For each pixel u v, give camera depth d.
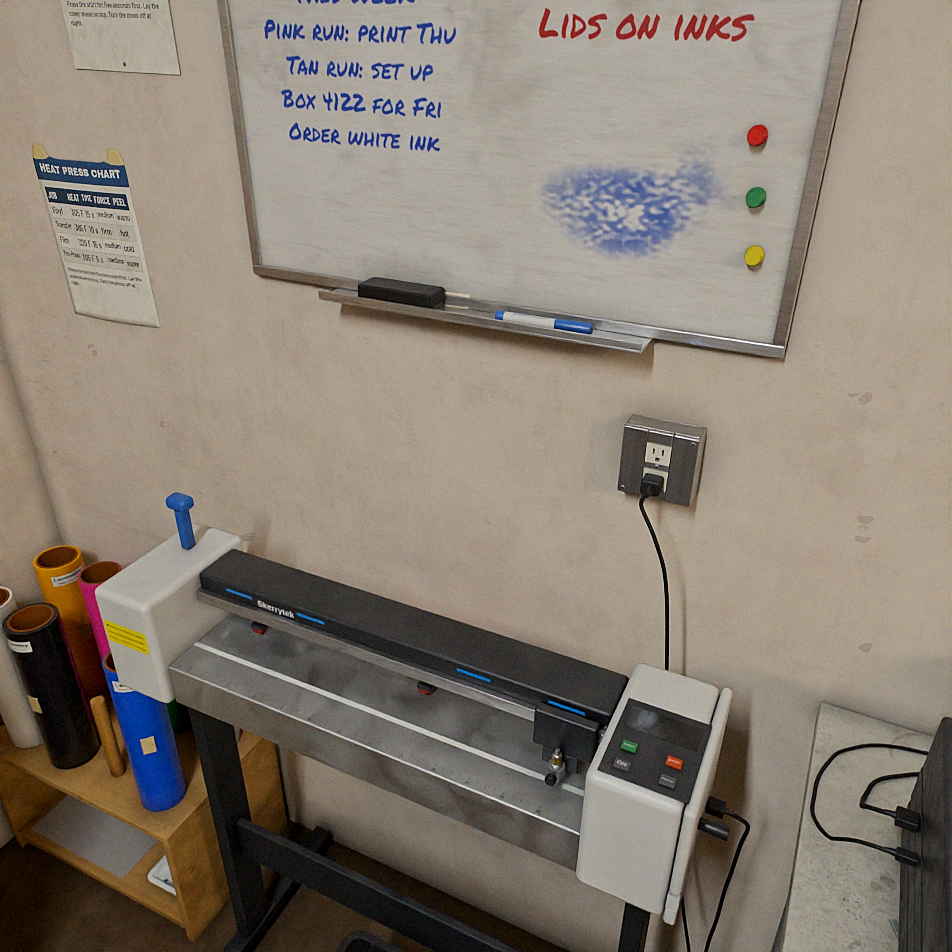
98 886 1.919
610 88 0.957
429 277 1.177
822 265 0.954
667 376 1.098
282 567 1.297
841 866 0.982
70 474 1.816
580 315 1.096
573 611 1.355
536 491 1.278
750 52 0.881
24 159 1.443
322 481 1.478
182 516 1.291
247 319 1.382
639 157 0.977
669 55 0.915
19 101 1.387
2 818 1.990
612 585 1.296
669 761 0.952
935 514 1.025
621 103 0.959
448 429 1.300
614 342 1.034
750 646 1.233
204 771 1.512
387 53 1.056
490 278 1.135
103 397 1.644
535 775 1.092
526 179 1.050
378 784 1.159
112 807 1.696
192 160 1.284
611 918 1.678
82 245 1.471
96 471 1.768
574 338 1.056
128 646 1.261
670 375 1.095
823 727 1.172
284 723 1.195
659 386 1.109
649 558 1.242
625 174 0.992
